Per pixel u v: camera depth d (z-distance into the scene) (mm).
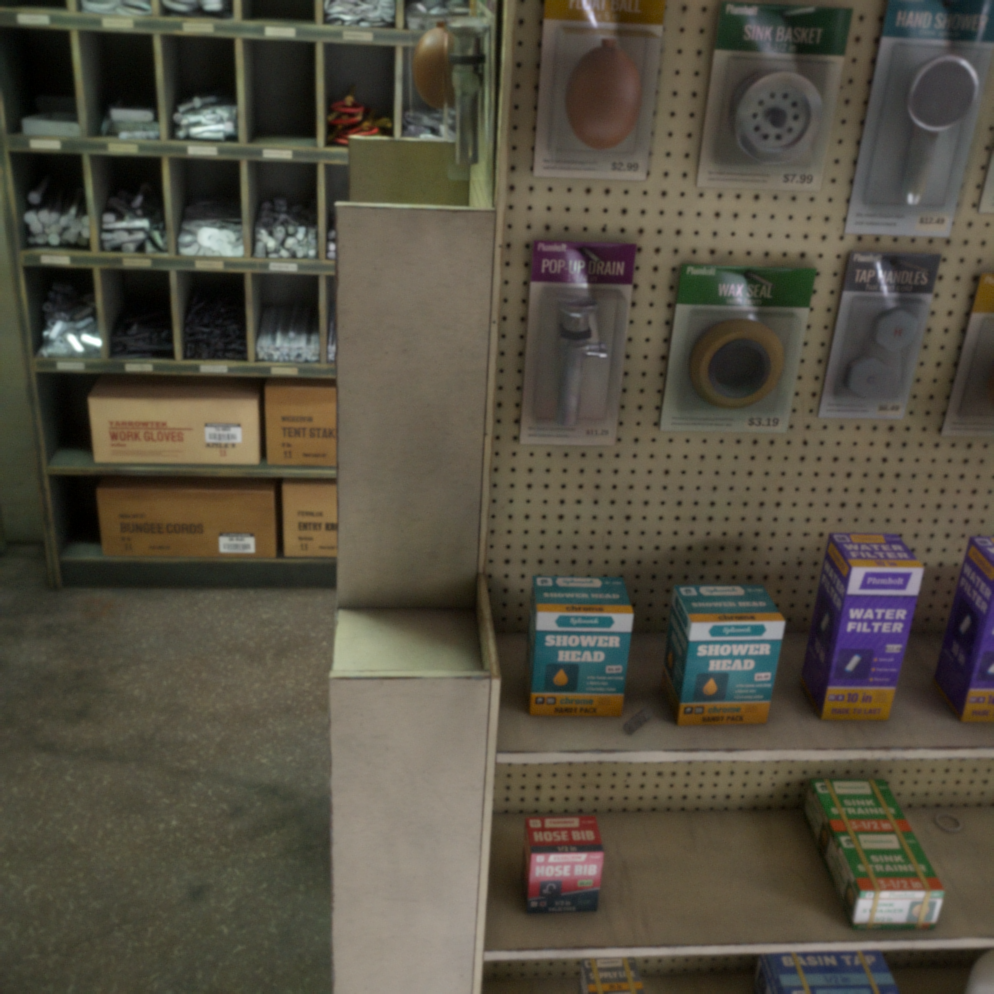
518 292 1627
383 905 1690
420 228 1548
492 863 1909
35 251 3075
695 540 1821
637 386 1702
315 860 2566
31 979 2243
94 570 3507
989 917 1862
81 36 2903
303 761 2864
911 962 2262
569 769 1991
